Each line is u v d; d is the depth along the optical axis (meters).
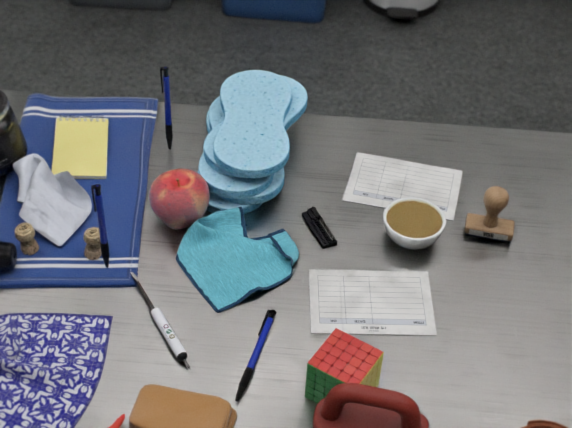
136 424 1.122
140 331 1.248
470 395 1.196
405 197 1.431
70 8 3.336
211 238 1.352
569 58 3.225
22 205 1.395
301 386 1.197
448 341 1.252
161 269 1.322
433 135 1.533
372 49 3.229
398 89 3.085
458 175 1.468
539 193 1.449
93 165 1.447
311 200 1.424
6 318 1.250
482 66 3.181
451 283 1.321
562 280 1.331
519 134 1.541
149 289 1.297
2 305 1.271
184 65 3.137
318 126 1.540
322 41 3.251
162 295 1.291
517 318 1.282
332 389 1.089
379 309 1.283
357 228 1.387
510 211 1.421
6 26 3.251
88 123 1.507
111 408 1.167
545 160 1.500
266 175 1.363
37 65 3.111
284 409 1.174
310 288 1.304
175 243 1.356
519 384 1.210
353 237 1.375
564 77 3.153
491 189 1.339
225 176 1.386
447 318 1.279
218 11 3.354
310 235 1.375
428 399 1.190
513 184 1.461
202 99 3.020
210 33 3.263
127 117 1.536
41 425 1.143
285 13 3.302
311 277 1.318
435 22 3.347
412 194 1.436
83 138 1.483
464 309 1.290
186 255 1.334
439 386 1.204
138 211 1.392
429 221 1.353
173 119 1.541
